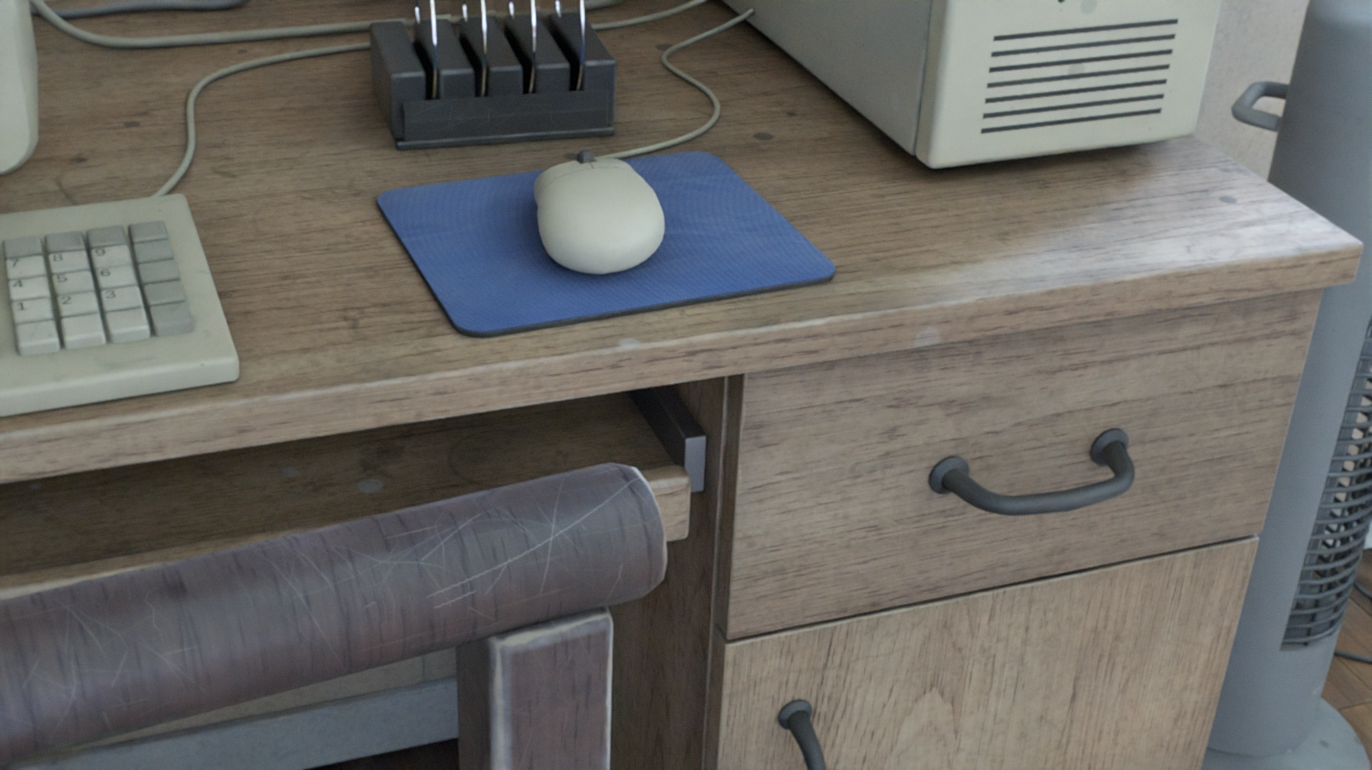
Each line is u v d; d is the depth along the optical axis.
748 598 0.927
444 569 0.412
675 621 1.015
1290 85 1.366
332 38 1.157
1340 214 1.338
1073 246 0.923
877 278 0.881
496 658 0.430
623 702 1.154
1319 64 1.315
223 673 0.392
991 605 0.995
